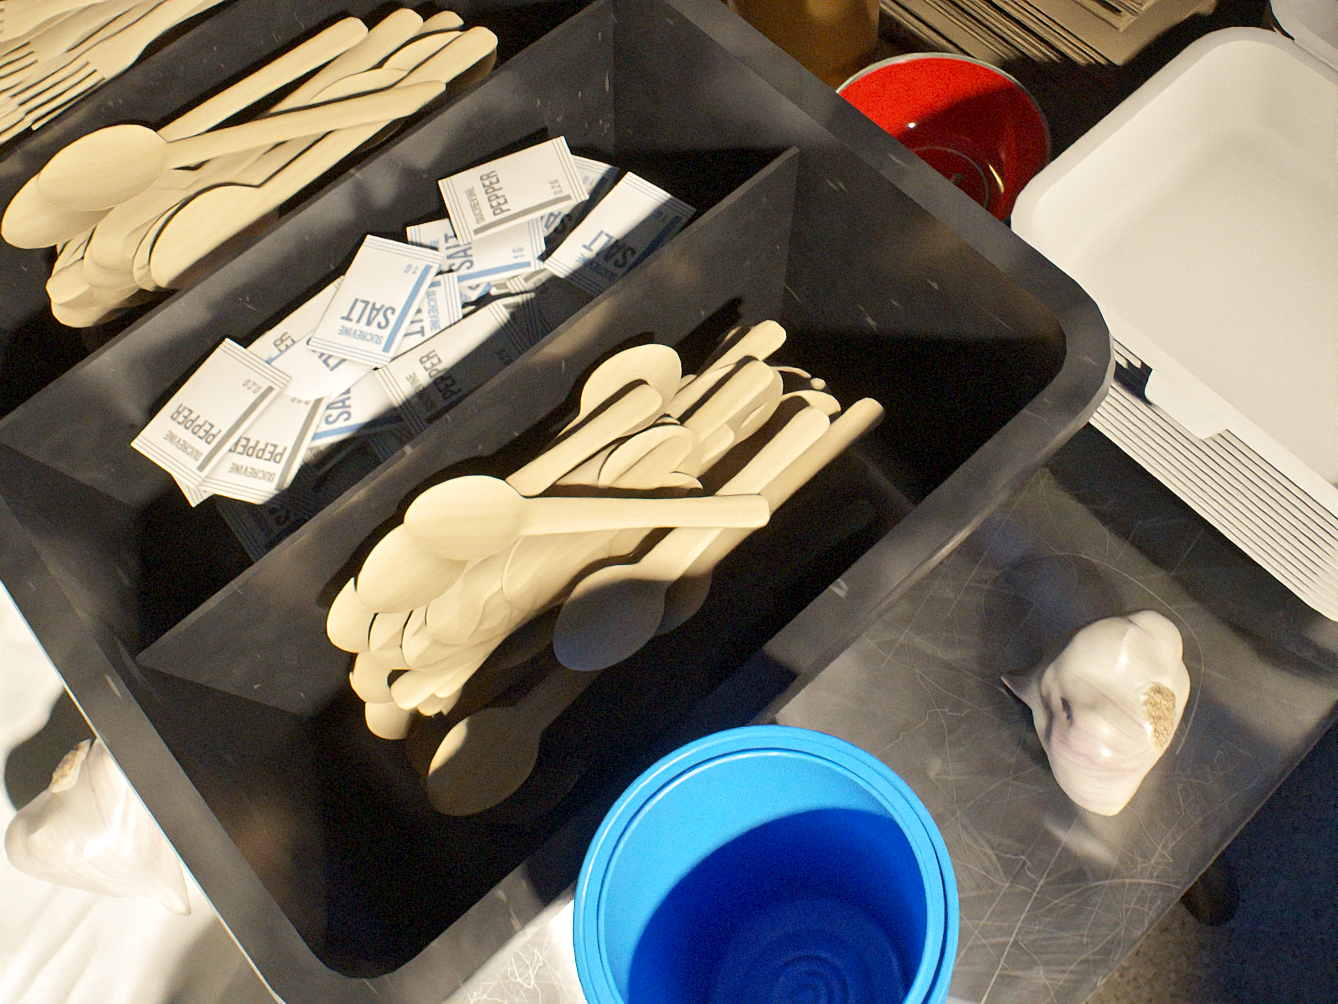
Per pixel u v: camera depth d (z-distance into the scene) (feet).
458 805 1.454
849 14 2.107
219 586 1.843
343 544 1.555
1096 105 2.118
